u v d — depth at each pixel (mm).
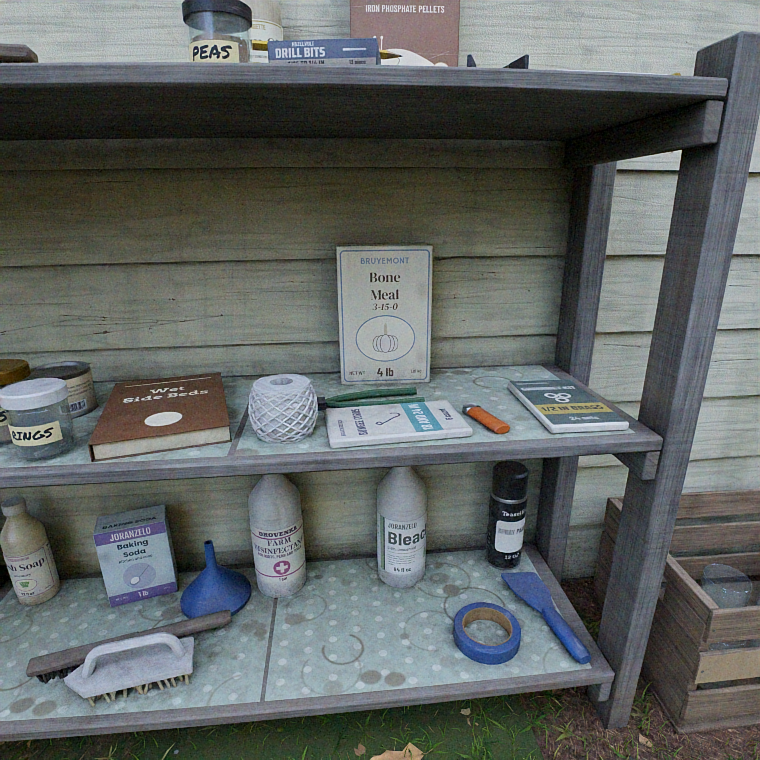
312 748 730
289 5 678
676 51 747
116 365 816
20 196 720
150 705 671
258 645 768
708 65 494
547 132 683
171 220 751
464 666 730
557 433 602
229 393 745
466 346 872
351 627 802
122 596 843
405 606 845
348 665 733
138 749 727
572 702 799
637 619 681
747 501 966
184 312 797
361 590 882
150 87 422
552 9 714
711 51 489
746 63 461
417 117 575
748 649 697
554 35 723
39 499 880
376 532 970
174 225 753
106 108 499
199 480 893
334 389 759
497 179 787
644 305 878
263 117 565
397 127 641
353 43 439
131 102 476
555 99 482
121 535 810
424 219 791
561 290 855
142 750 725
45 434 530
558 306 861
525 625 802
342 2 684
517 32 717
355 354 763
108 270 768
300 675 717
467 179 782
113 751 721
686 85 463
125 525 816
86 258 751
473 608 807
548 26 719
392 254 718
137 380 808
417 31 626
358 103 498
